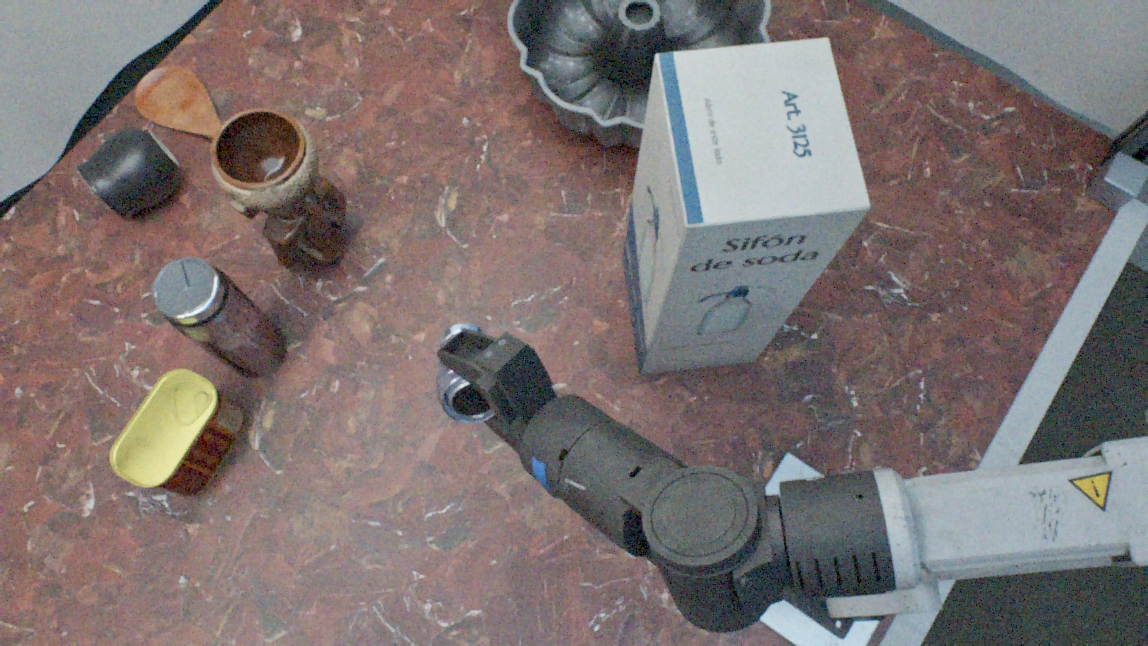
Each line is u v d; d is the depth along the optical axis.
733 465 0.805
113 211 0.883
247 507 0.789
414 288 0.859
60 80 0.871
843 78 0.942
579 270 0.867
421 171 0.901
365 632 0.755
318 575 0.770
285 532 0.782
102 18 0.878
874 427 0.818
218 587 0.766
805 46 0.556
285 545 0.778
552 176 0.900
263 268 0.864
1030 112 0.930
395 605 0.763
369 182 0.896
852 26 0.964
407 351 0.838
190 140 0.910
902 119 0.926
